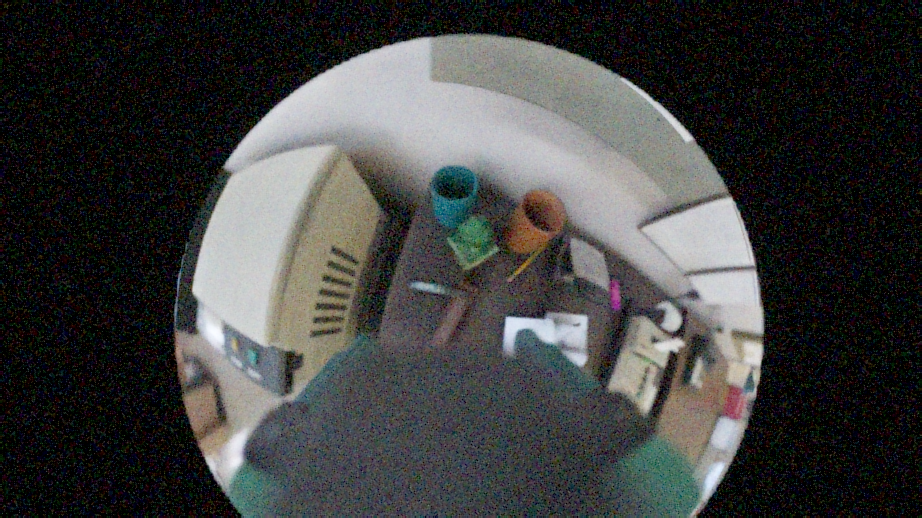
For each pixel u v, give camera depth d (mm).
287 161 161
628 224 295
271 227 175
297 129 153
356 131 214
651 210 221
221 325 172
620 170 184
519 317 382
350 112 160
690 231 176
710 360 374
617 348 402
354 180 266
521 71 61
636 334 352
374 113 174
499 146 236
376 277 512
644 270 424
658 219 212
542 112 146
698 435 552
